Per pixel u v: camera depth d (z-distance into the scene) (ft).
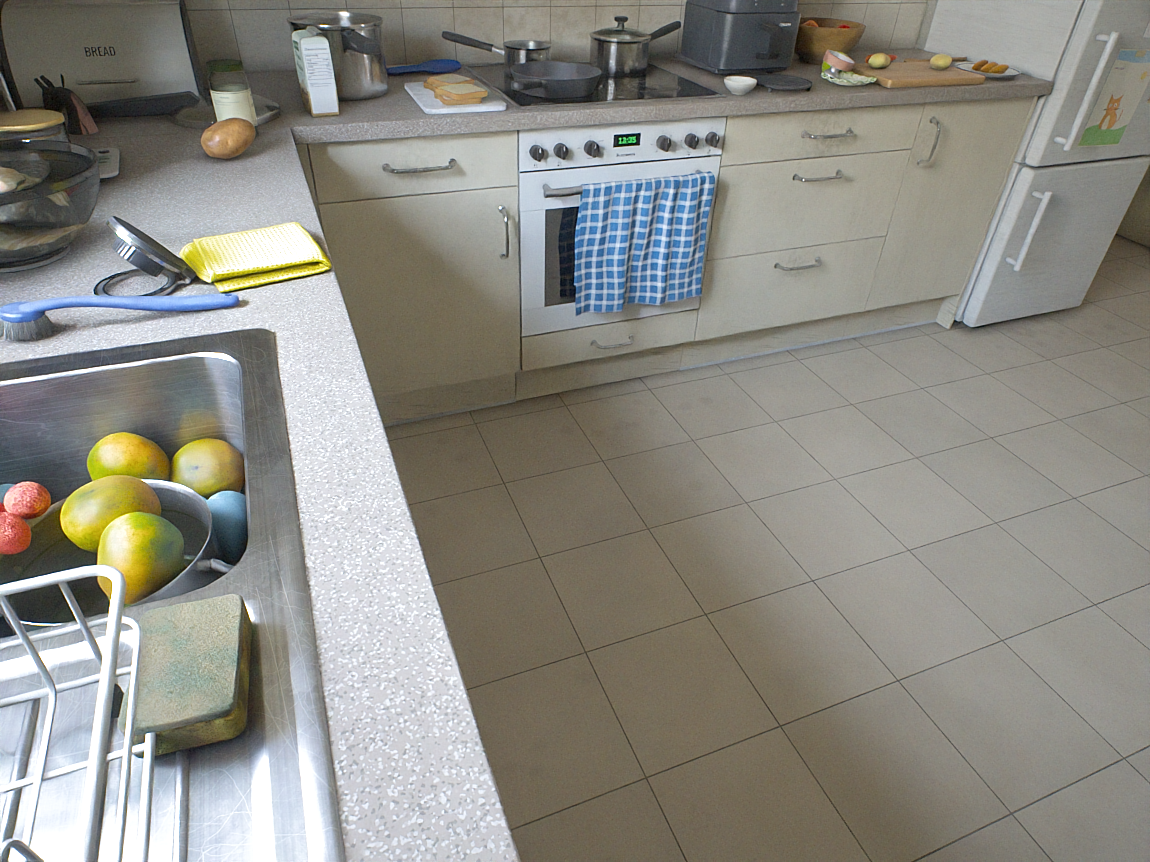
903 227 8.139
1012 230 8.450
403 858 1.325
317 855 1.313
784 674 5.139
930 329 9.414
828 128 7.037
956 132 7.656
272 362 2.643
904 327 9.421
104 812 1.384
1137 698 5.083
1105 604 5.765
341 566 1.885
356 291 6.192
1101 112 7.909
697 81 6.996
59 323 2.841
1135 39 7.509
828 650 5.317
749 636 5.393
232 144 4.463
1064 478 7.031
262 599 1.779
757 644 5.337
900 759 4.658
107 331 2.804
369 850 1.334
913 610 5.647
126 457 2.564
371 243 6.009
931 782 4.542
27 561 2.237
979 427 7.673
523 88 5.515
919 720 4.886
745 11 6.829
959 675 5.183
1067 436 7.598
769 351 8.746
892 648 5.351
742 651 5.283
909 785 4.522
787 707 4.929
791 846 4.205
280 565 1.869
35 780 1.345
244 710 1.525
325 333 2.851
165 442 2.803
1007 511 6.616
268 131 5.096
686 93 6.477
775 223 7.443
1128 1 7.197
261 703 1.556
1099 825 4.365
